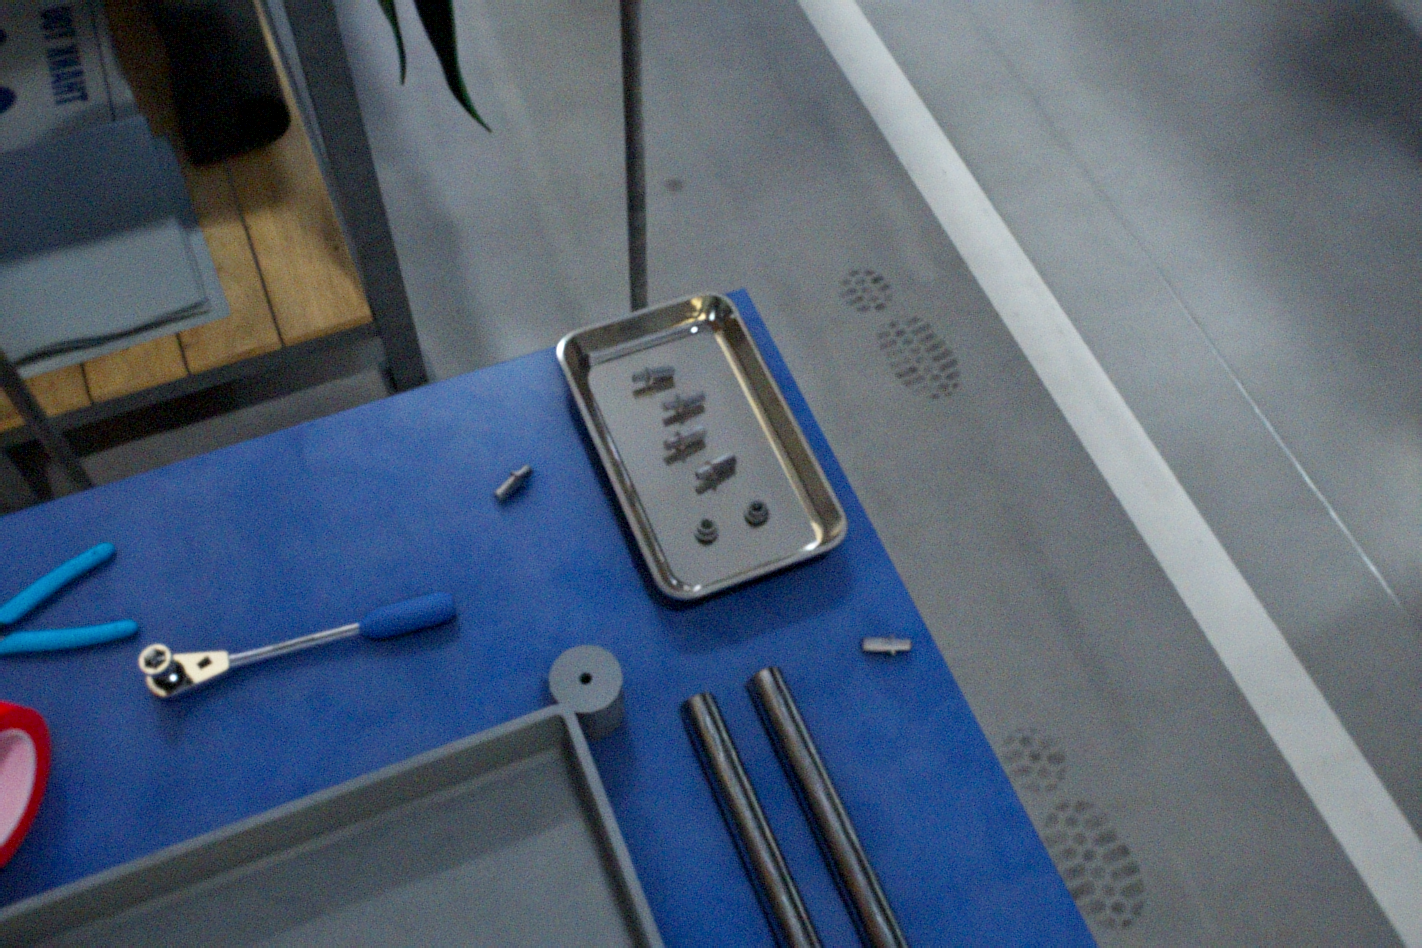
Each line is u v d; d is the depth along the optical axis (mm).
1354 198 2448
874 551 1018
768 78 2554
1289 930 1786
